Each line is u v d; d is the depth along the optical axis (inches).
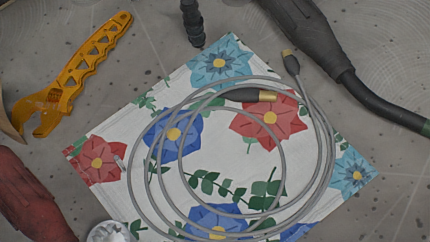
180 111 22.92
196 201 21.31
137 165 22.15
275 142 21.85
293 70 22.78
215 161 21.89
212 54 23.85
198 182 21.61
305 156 21.61
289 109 22.47
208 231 20.59
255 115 22.51
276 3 23.08
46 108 23.23
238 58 23.65
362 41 23.43
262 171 21.53
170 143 22.39
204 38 23.84
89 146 22.69
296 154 21.67
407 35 23.33
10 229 21.64
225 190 21.37
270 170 21.52
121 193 21.74
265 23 24.26
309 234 20.42
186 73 23.61
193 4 22.09
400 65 22.81
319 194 20.80
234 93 22.53
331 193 20.92
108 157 22.41
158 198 21.51
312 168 21.38
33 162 22.68
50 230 20.23
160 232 20.82
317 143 21.77
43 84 24.13
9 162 21.35
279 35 23.94
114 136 22.76
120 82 23.79
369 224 20.36
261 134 22.15
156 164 22.08
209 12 24.78
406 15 23.72
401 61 22.87
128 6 25.34
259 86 22.62
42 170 22.50
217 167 21.78
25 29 25.40
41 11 25.72
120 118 23.06
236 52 23.78
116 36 24.45
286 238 20.41
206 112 22.78
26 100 23.47
